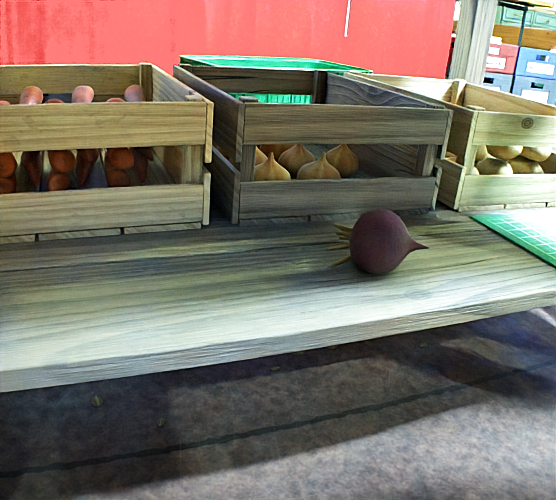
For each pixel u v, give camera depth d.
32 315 0.428
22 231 0.548
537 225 0.731
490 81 3.097
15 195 0.530
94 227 0.577
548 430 0.626
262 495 0.516
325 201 0.670
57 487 0.497
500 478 0.552
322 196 0.665
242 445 0.578
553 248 0.654
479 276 0.567
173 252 0.562
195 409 0.626
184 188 0.598
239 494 0.515
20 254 0.527
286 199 0.649
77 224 0.568
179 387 0.660
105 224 0.580
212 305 0.470
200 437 0.584
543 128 0.752
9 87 0.821
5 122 0.496
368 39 2.507
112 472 0.524
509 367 0.749
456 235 0.674
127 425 0.589
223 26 2.259
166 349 0.404
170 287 0.493
